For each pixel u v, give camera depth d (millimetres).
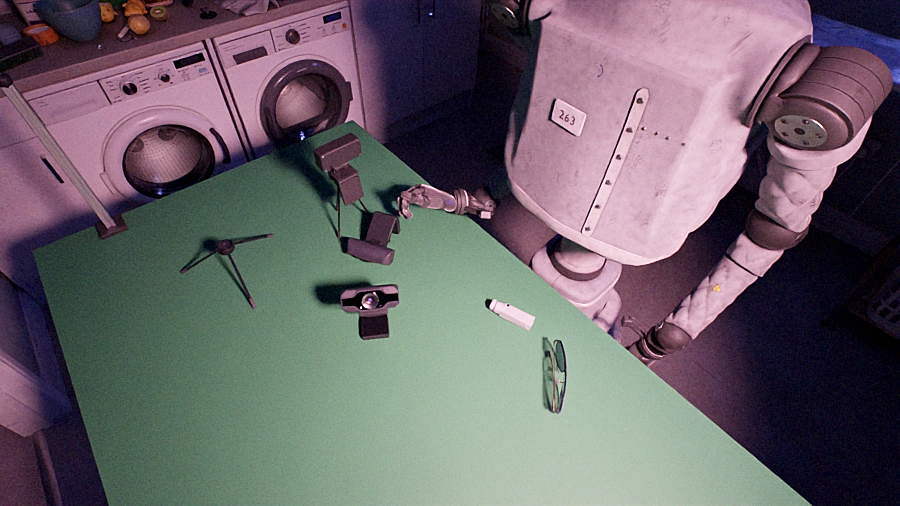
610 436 836
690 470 799
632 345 1099
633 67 676
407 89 2560
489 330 980
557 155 851
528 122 882
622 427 847
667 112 675
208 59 1815
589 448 822
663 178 737
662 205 767
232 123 2036
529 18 791
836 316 1884
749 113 621
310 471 795
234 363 927
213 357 936
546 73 793
